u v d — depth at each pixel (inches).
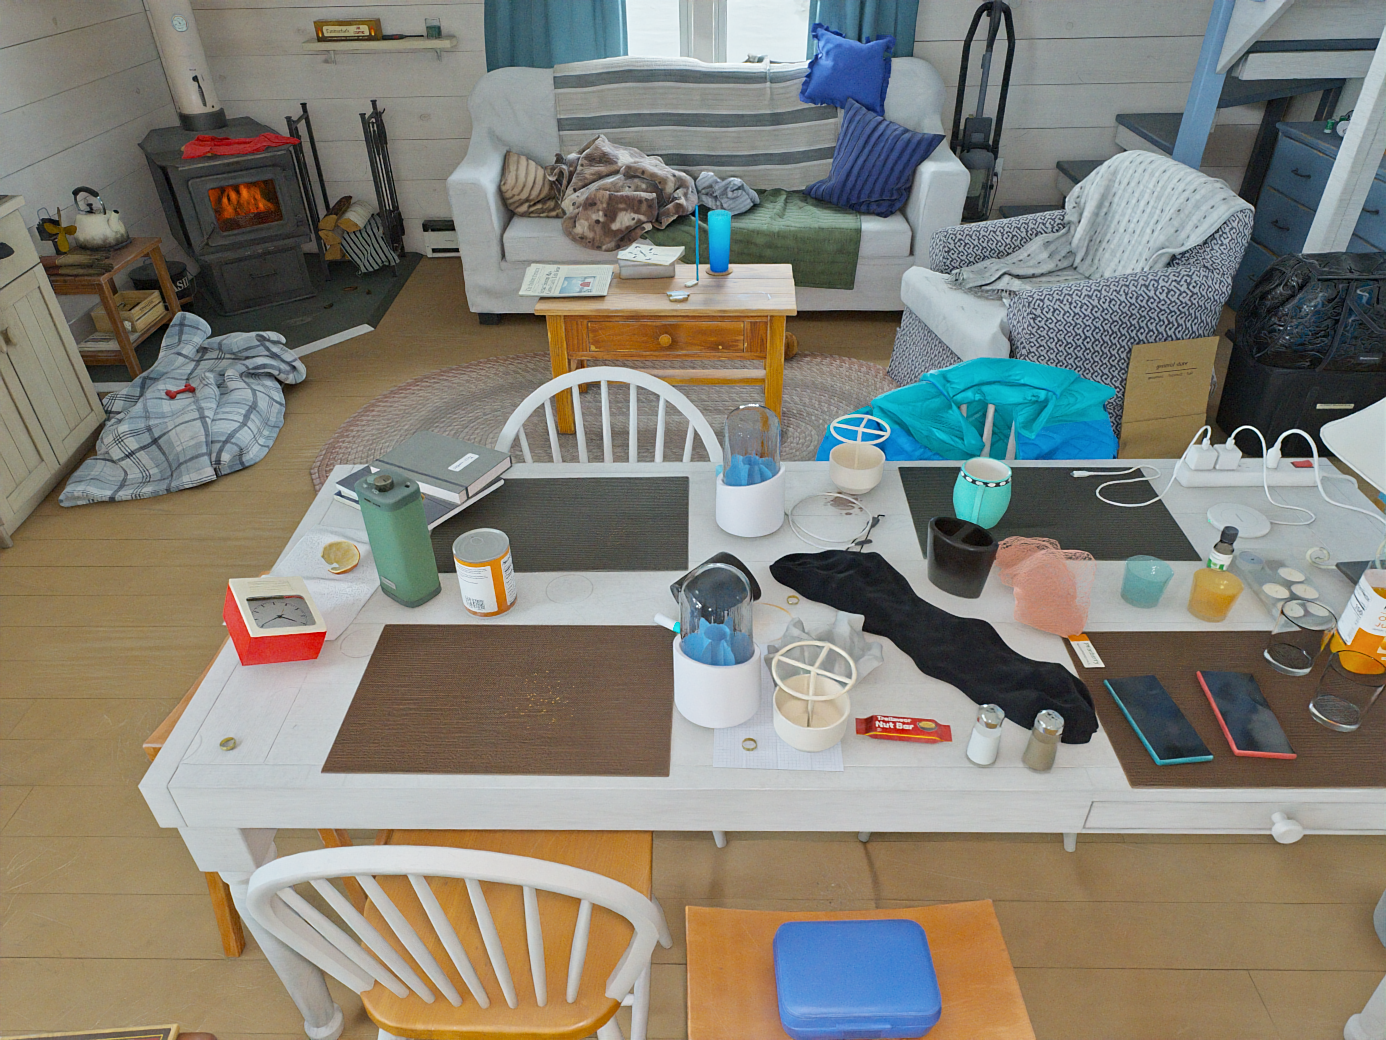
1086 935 71.49
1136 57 176.53
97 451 132.10
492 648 55.37
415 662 54.55
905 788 46.47
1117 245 128.84
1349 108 163.10
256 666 54.68
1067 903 73.71
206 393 134.48
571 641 55.72
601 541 63.91
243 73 181.75
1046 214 136.10
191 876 77.47
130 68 171.23
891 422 72.54
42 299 124.01
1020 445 72.50
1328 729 48.87
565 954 52.32
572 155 161.83
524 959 52.14
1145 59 176.69
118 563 113.18
